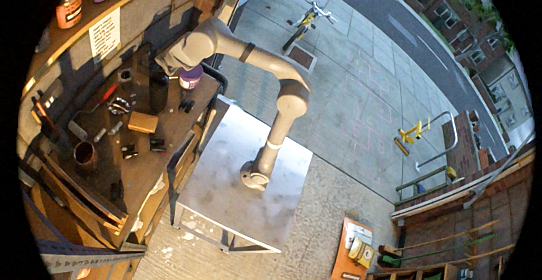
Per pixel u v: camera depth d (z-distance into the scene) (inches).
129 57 33.88
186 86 35.42
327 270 70.95
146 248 49.34
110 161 26.39
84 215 21.70
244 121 38.05
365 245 72.05
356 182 92.39
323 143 93.01
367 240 77.59
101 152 26.12
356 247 70.91
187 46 16.46
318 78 109.31
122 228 23.86
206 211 29.68
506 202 46.57
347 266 69.73
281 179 36.58
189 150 49.81
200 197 30.11
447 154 146.87
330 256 73.69
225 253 60.65
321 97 104.18
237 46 16.60
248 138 37.08
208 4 43.69
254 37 102.99
